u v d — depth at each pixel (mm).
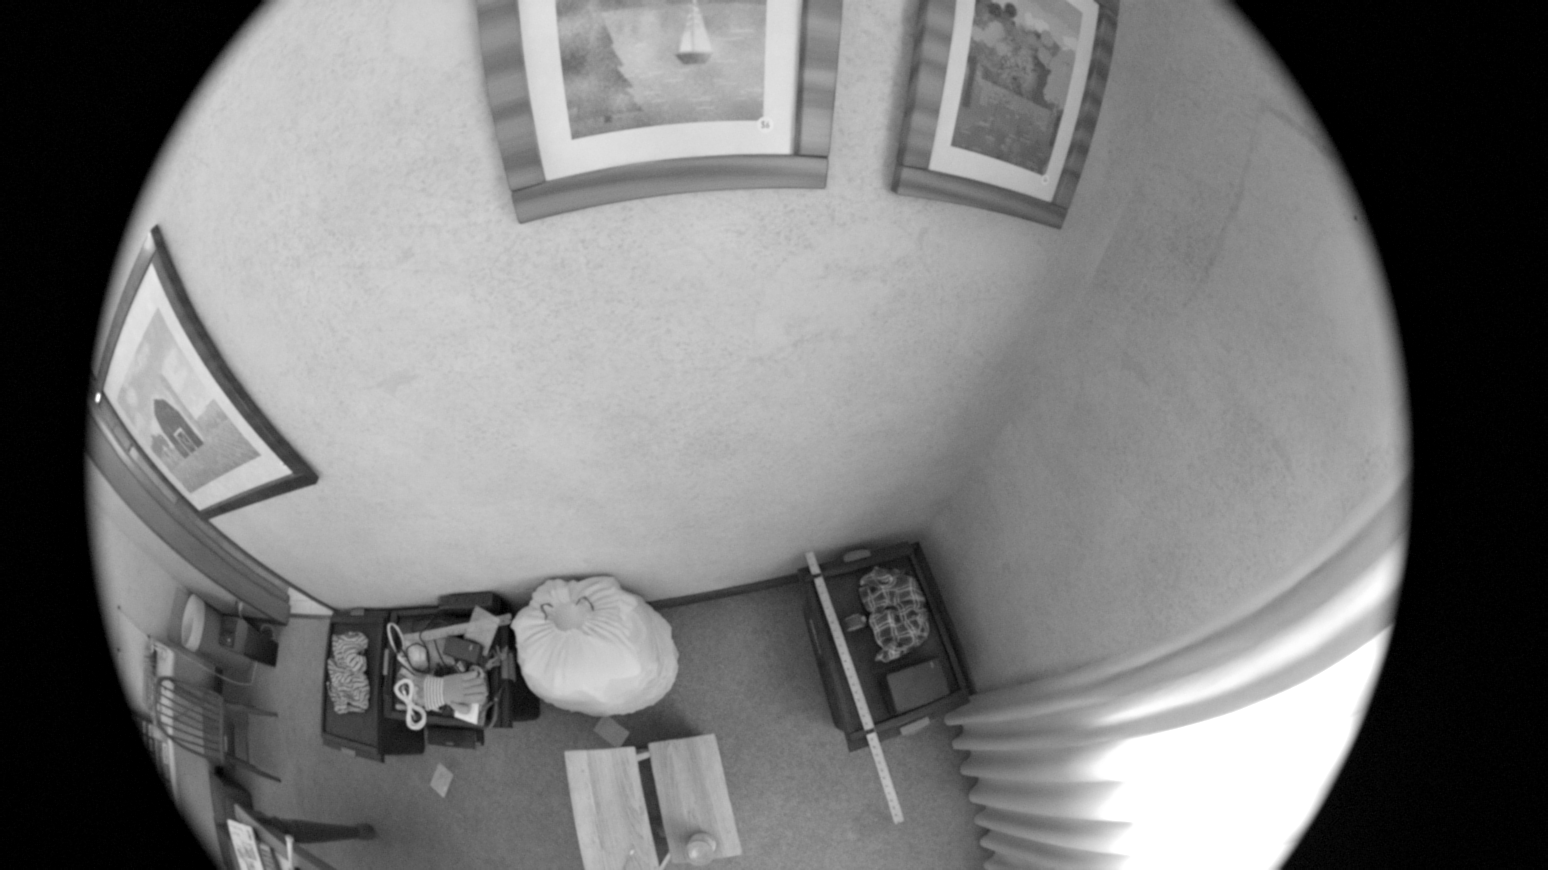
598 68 236
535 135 268
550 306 458
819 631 1118
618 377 584
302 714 845
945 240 494
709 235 439
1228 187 178
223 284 160
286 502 526
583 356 536
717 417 708
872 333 624
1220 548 348
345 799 679
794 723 1217
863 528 1289
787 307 552
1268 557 232
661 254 445
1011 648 1004
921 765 1089
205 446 273
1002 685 1037
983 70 263
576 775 709
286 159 132
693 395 652
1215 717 227
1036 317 654
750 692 1286
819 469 925
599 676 902
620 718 1203
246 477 395
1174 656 365
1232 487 324
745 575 1386
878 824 964
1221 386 330
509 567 989
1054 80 252
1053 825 577
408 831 718
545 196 319
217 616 666
